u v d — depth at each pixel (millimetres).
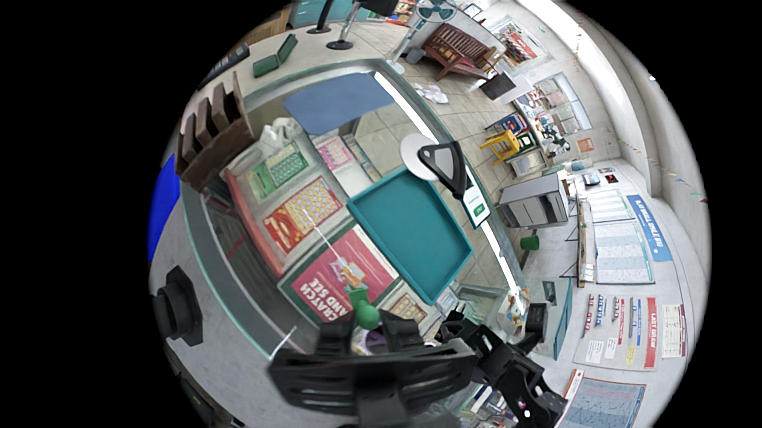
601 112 1509
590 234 1631
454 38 969
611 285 966
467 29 776
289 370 52
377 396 63
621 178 1580
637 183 1114
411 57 1159
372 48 188
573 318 1121
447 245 284
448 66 1242
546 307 172
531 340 160
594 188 2154
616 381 348
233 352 127
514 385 108
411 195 247
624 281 832
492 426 541
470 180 325
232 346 130
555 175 1318
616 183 1659
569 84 1660
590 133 2283
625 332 552
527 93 2536
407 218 242
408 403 84
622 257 988
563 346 997
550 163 1854
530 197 1465
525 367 119
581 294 1225
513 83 1815
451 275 272
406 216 241
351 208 183
